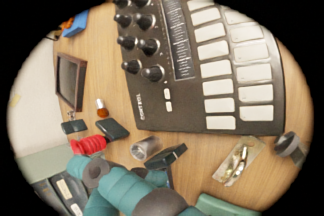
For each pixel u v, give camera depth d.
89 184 0.055
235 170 0.118
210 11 0.104
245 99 0.113
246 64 0.105
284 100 0.097
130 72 0.173
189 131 0.154
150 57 0.155
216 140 0.159
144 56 0.159
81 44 0.261
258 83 0.104
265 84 0.101
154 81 0.161
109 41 0.212
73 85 0.296
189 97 0.142
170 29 0.133
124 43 0.154
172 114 0.160
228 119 0.125
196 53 0.125
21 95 0.322
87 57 0.259
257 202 0.147
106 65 0.232
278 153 0.104
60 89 0.348
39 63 0.343
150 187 0.050
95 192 0.065
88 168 0.061
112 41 0.209
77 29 0.236
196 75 0.132
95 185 0.054
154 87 0.164
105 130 0.221
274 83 0.097
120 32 0.169
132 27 0.156
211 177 0.176
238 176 0.114
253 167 0.142
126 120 0.241
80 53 0.271
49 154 0.304
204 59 0.124
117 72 0.221
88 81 0.278
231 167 0.155
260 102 0.107
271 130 0.108
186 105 0.147
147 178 0.096
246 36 0.097
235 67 0.111
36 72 0.344
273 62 0.093
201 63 0.126
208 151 0.169
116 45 0.206
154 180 0.096
